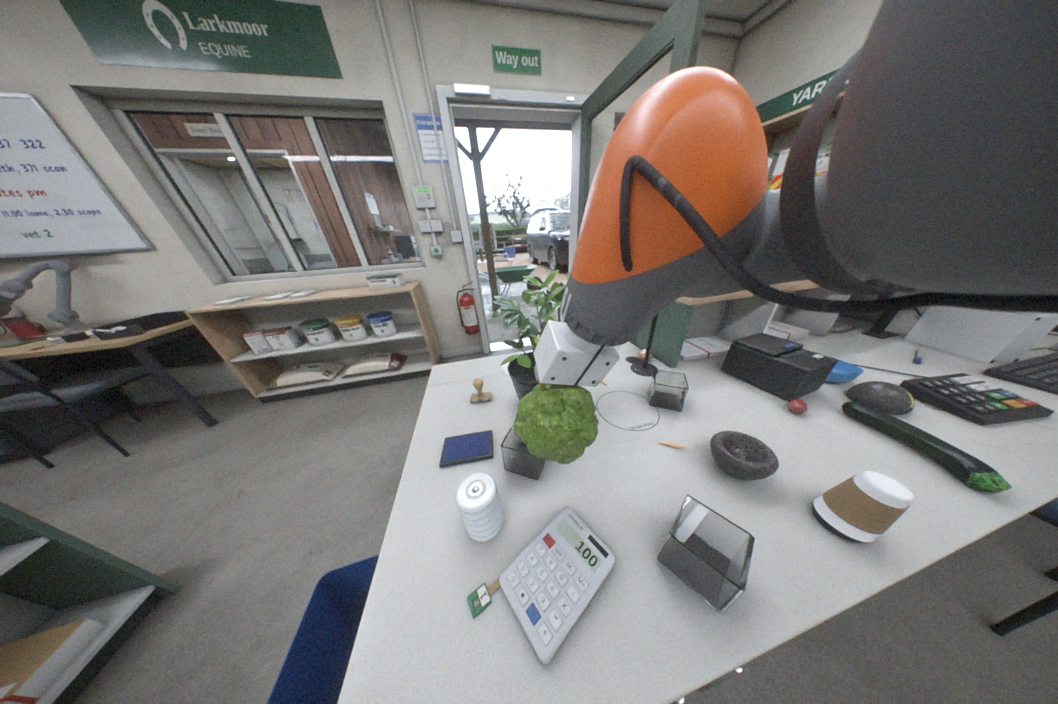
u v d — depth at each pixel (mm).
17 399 1353
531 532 382
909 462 454
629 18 1665
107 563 765
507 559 352
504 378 799
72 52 1235
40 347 1333
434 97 1637
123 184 1477
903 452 474
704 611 294
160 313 1772
